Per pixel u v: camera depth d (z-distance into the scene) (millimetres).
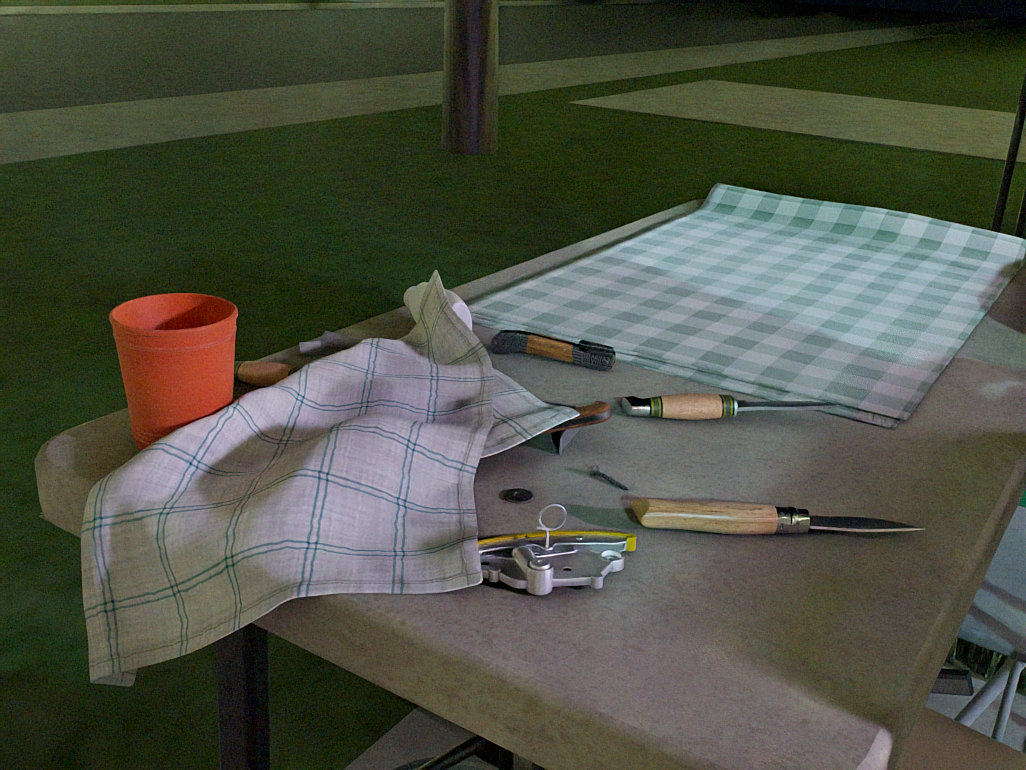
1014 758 951
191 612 671
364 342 932
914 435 864
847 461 812
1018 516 1370
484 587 627
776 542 693
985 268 1356
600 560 646
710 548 681
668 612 612
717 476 778
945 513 741
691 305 1148
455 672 569
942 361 1024
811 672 566
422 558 648
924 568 671
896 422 884
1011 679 1460
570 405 887
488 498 729
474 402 842
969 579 669
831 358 1012
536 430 784
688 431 850
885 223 1488
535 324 1060
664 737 513
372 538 667
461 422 820
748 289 1216
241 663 759
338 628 612
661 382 946
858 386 945
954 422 893
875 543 698
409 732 1587
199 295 792
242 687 766
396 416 824
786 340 1056
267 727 791
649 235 1426
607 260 1297
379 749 1550
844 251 1402
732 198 1596
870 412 900
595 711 529
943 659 640
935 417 901
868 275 1297
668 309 1131
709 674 560
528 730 551
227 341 751
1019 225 2922
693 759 502
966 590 661
